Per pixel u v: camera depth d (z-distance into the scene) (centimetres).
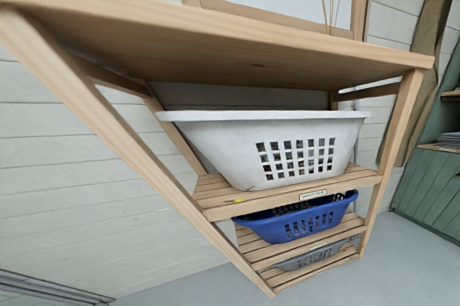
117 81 28.8
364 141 92.7
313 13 53.5
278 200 44.9
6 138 40.8
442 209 114.0
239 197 44.5
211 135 32.4
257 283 70.0
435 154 103.0
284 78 43.9
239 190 48.9
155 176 28.4
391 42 65.0
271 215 88.4
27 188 47.8
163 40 21.7
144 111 48.0
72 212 56.0
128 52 25.4
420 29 62.8
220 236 43.7
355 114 40.4
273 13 48.1
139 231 70.3
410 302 84.6
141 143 25.8
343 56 28.6
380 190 64.2
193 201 35.7
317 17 54.5
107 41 21.8
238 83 49.2
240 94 55.0
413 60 34.2
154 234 74.1
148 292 91.6
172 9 18.1
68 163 48.2
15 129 40.4
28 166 45.5
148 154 26.3
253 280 66.8
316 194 49.8
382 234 133.5
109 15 16.8
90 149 48.2
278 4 49.0
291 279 90.6
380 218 154.5
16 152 42.7
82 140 46.4
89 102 20.3
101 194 56.3
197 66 32.7
